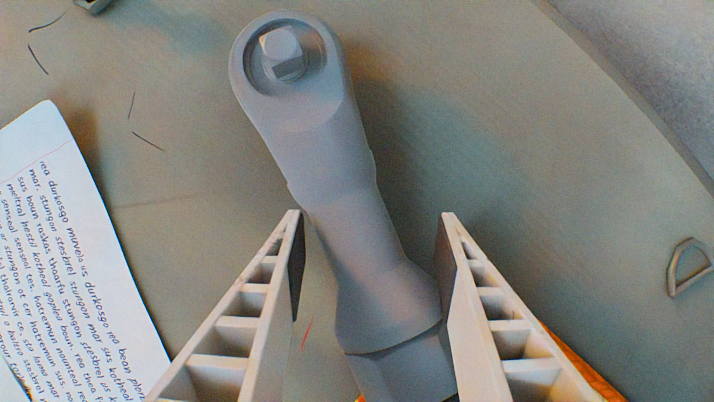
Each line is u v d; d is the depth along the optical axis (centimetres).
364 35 17.5
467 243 12.7
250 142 17.0
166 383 7.7
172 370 8.0
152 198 16.5
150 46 16.8
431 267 17.3
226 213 16.7
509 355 9.9
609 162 18.3
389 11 17.7
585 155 18.2
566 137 18.1
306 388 16.7
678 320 18.3
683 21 15.5
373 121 17.4
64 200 15.8
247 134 17.0
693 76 17.4
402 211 17.3
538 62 18.2
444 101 17.7
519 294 17.6
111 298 15.8
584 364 17.3
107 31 16.6
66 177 15.7
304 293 16.9
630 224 18.2
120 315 15.8
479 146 17.7
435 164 17.5
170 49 16.8
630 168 18.3
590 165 18.2
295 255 12.6
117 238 16.3
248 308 10.8
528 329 9.5
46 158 15.4
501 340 9.6
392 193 17.3
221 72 17.0
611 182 18.2
